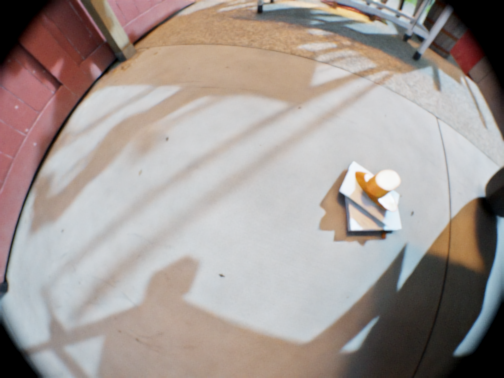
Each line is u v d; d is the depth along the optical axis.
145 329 0.353
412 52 0.696
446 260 0.338
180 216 0.446
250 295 0.378
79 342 0.324
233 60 0.637
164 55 0.714
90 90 0.713
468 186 0.399
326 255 0.393
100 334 0.341
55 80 0.483
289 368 0.307
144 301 0.379
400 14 0.590
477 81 0.104
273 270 0.393
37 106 0.450
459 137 0.471
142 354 0.327
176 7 0.902
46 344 0.303
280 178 0.460
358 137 0.486
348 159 0.465
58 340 0.317
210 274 0.398
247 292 0.380
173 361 0.323
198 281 0.394
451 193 0.401
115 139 0.552
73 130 0.615
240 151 0.491
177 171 0.486
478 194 0.382
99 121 0.601
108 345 0.330
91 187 0.498
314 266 0.388
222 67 0.624
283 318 0.354
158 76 0.649
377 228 0.377
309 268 0.387
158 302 0.379
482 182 0.394
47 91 0.469
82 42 0.509
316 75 0.582
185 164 0.491
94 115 0.623
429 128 0.489
